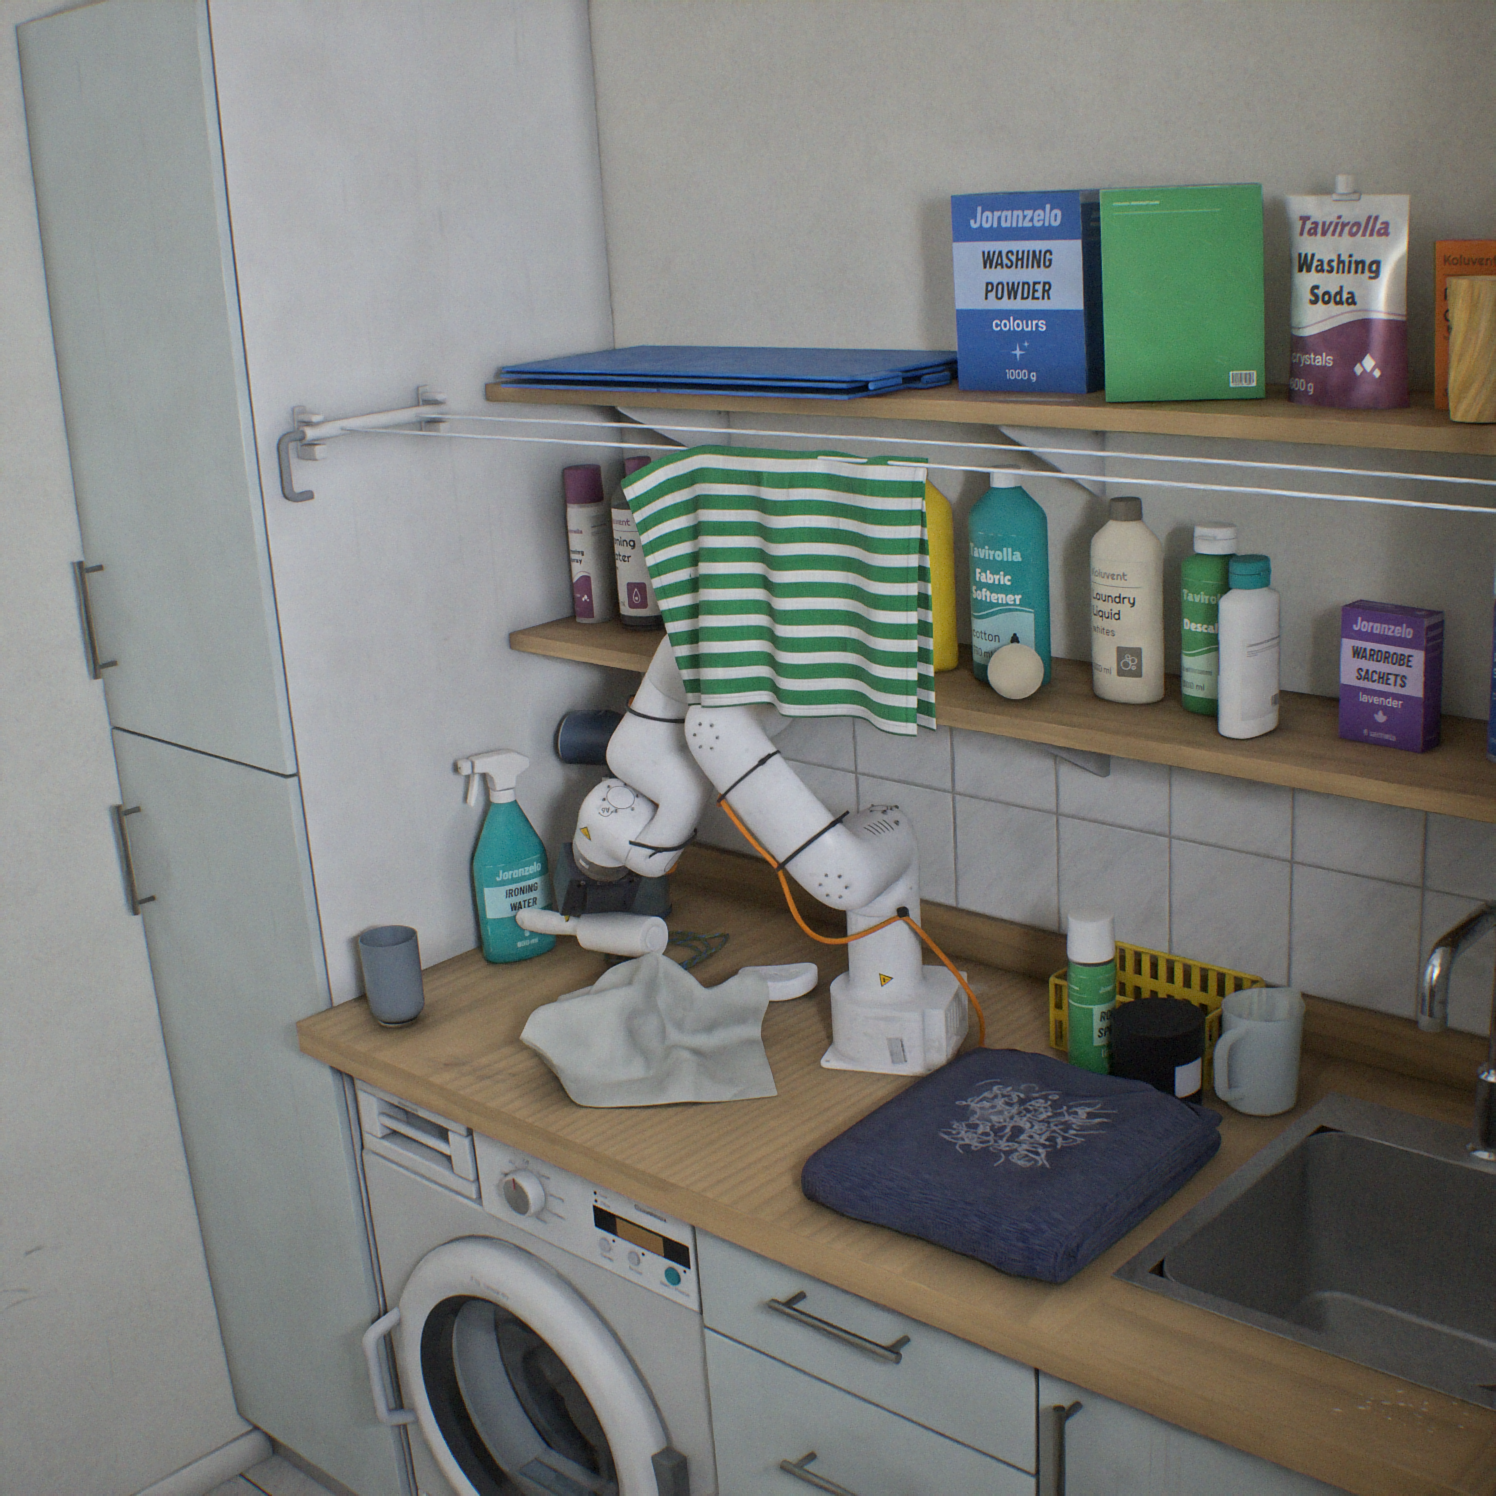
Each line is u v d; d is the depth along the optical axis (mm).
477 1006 2325
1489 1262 1798
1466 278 1586
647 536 1852
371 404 2260
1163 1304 1623
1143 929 2190
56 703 2473
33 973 2502
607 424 2052
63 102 2233
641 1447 2087
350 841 2333
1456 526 1817
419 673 2374
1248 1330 1574
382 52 2189
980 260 1932
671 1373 2071
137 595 2390
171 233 2138
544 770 2551
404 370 2287
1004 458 2160
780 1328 1897
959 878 2360
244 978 2451
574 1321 2119
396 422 2251
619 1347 2115
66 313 2344
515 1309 2159
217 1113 2606
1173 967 2160
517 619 2478
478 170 2320
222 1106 2589
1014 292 1918
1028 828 2267
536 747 2534
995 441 2162
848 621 1744
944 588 2113
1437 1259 1837
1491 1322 1809
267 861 2334
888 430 2261
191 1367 2775
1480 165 1707
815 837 1955
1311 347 1719
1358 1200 1886
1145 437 2029
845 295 2252
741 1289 1922
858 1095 2041
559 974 2405
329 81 2143
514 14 2321
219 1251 2722
